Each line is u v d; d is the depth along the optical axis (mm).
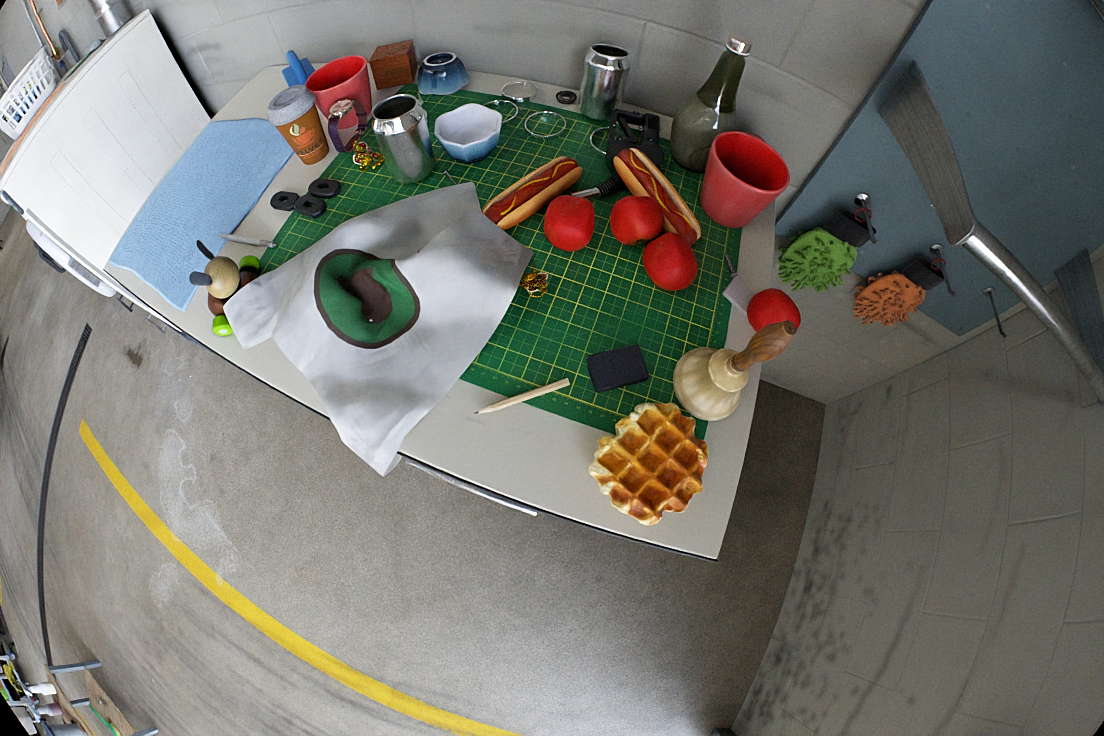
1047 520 292
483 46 549
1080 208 218
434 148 512
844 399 1211
